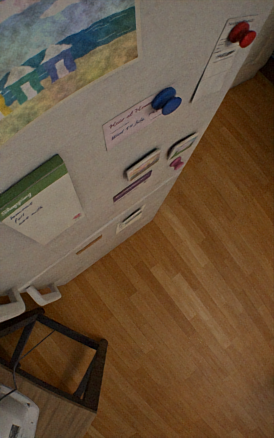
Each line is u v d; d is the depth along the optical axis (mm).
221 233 1379
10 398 509
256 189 1421
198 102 318
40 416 519
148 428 1200
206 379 1250
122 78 179
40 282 742
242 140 1471
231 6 150
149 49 162
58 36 108
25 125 156
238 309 1313
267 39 1097
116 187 429
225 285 1335
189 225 1386
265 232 1380
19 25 88
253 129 1487
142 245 1369
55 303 1321
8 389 522
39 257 488
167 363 1269
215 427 1192
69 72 138
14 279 501
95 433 1194
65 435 511
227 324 1300
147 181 535
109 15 112
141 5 115
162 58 182
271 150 1464
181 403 1227
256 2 155
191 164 1441
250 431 1175
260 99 1530
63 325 1195
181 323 1304
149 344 1287
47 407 525
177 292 1331
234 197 1412
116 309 1317
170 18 138
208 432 1187
